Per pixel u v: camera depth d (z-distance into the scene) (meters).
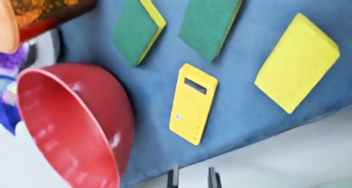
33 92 0.509
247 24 0.356
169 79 0.472
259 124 0.428
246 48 0.374
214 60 0.409
